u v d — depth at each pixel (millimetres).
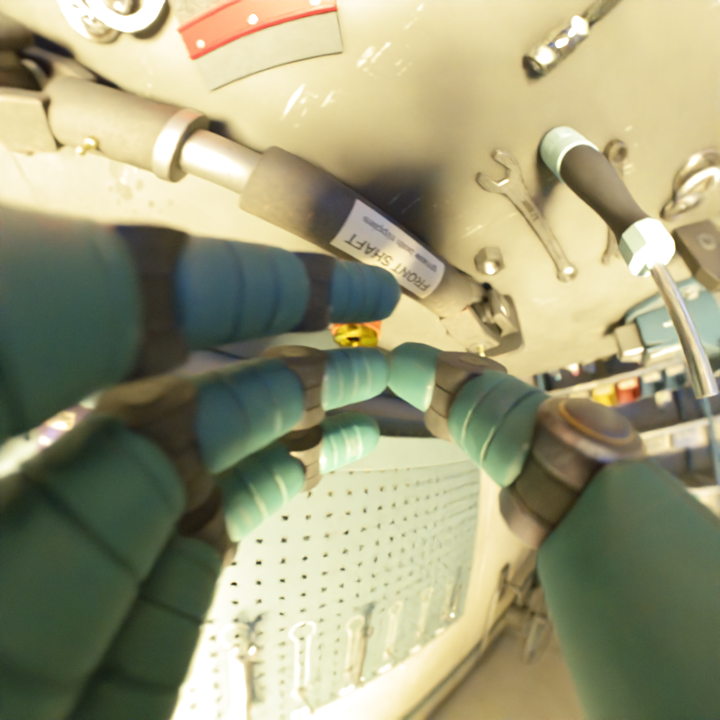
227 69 77
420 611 346
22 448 88
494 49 59
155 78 65
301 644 194
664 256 51
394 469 433
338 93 106
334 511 333
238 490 63
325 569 284
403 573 363
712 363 119
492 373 76
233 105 105
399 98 106
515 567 758
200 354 309
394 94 104
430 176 163
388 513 392
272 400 66
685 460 478
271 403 64
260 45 66
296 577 253
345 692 162
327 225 146
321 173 133
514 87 78
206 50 58
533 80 68
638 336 245
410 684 245
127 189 149
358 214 147
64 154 80
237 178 117
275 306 58
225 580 195
